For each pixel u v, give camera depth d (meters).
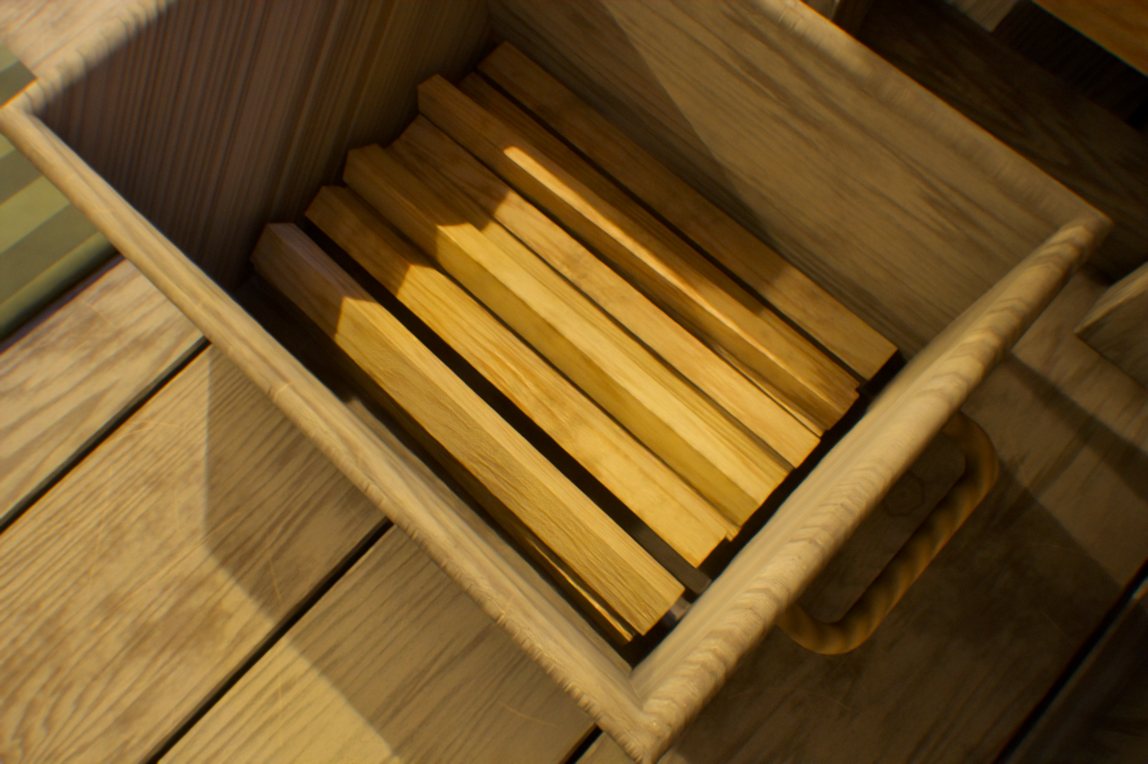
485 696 0.387
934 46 0.417
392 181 0.410
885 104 0.278
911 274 0.340
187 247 0.383
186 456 0.422
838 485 0.242
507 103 0.440
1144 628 0.387
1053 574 0.395
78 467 0.422
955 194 0.286
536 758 0.379
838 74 0.283
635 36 0.354
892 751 0.376
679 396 0.393
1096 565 0.395
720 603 0.268
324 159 0.414
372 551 0.406
